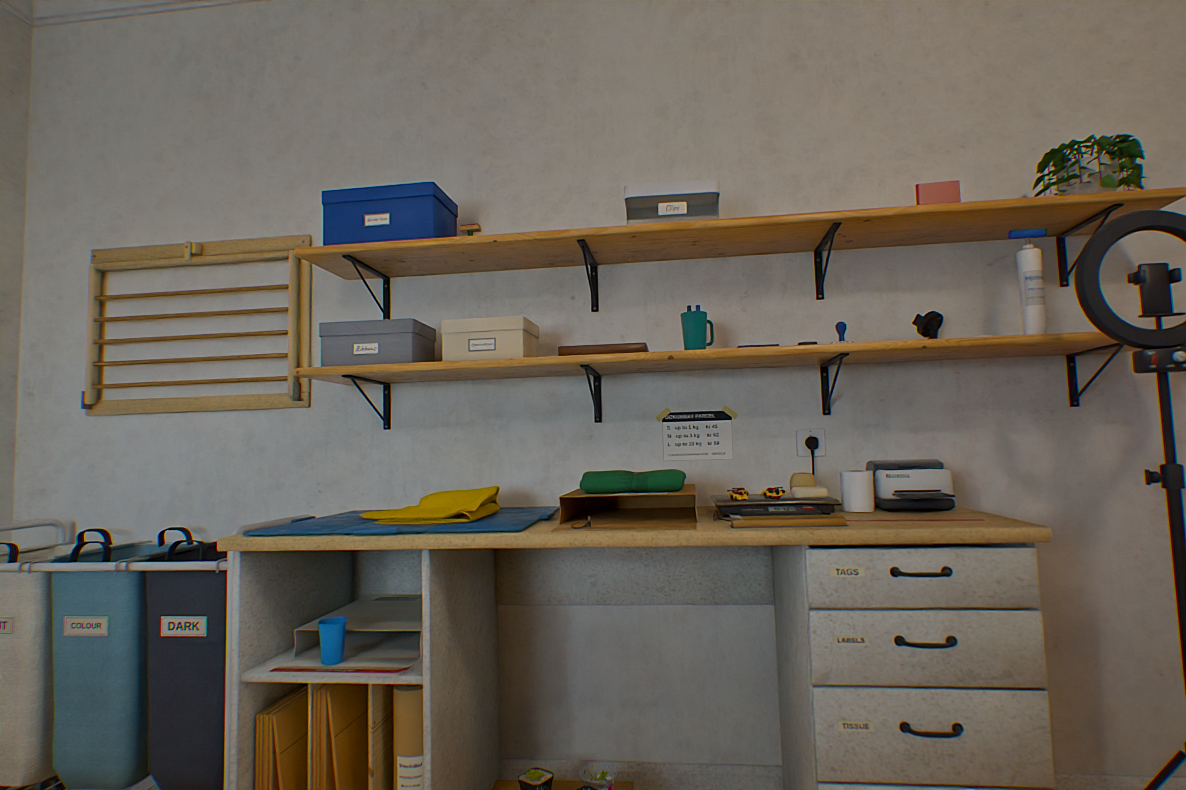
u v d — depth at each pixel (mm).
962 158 1999
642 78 2139
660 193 1821
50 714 1858
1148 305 1481
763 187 2065
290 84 2291
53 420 2304
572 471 2071
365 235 1918
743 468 2008
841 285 2014
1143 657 1839
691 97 2115
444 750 1568
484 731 1868
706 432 2028
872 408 1976
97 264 2265
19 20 2387
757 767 1931
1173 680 1826
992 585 1355
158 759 1753
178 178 2316
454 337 1875
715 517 1608
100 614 1796
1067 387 1915
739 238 1878
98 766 1772
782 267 2040
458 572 1709
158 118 2343
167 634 1767
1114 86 1962
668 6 2147
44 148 2391
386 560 2091
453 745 1627
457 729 1658
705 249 1975
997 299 1957
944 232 1877
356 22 2278
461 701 1694
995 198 1979
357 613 1840
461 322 1871
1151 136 1939
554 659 2034
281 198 2262
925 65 2033
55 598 1814
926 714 1352
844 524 1451
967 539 1358
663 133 2117
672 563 1972
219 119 2314
